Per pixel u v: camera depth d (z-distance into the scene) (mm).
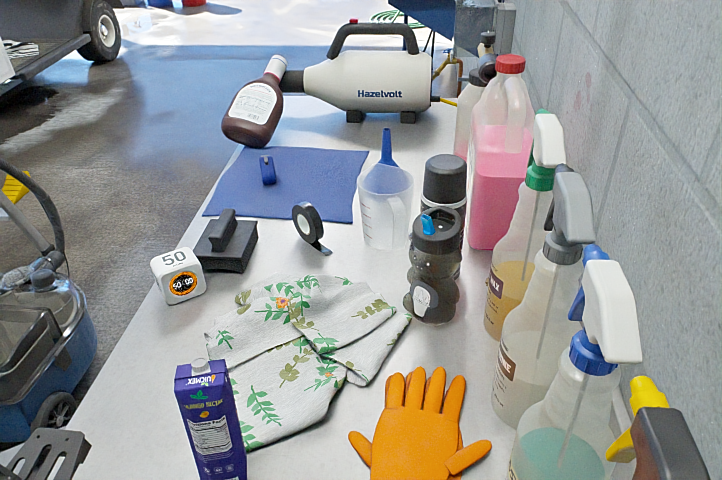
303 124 1357
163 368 749
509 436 653
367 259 927
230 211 929
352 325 790
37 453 420
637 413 318
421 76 1271
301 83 1342
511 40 1525
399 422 656
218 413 536
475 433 657
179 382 522
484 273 890
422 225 717
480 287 864
